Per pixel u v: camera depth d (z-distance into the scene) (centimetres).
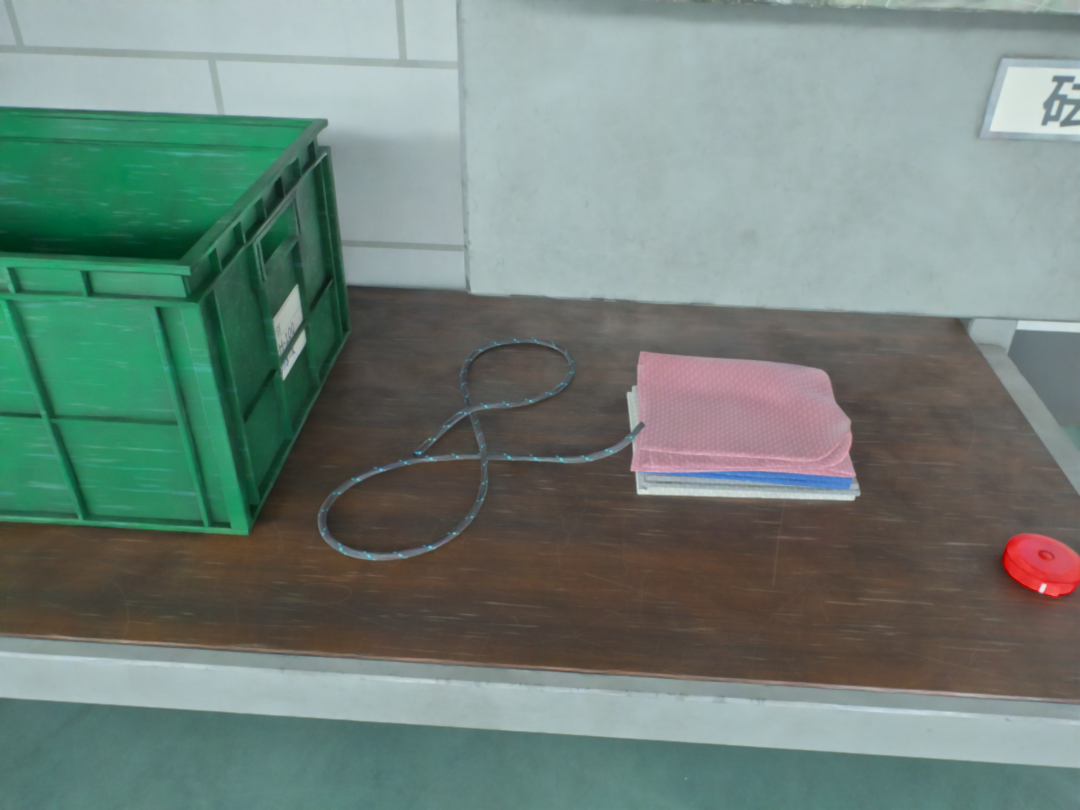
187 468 61.9
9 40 92.1
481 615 59.5
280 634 57.8
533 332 92.0
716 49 31.2
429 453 74.4
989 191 33.4
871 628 59.3
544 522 67.5
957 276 35.3
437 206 99.4
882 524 68.1
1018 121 31.7
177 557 63.5
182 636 57.5
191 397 58.5
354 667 55.7
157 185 81.2
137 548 64.2
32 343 56.9
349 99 93.4
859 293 36.0
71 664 56.1
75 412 59.8
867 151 32.8
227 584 61.4
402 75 91.7
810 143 32.8
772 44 31.0
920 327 94.7
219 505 63.7
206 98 94.2
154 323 54.7
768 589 62.1
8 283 53.8
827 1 27.0
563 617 59.5
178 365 57.1
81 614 58.9
